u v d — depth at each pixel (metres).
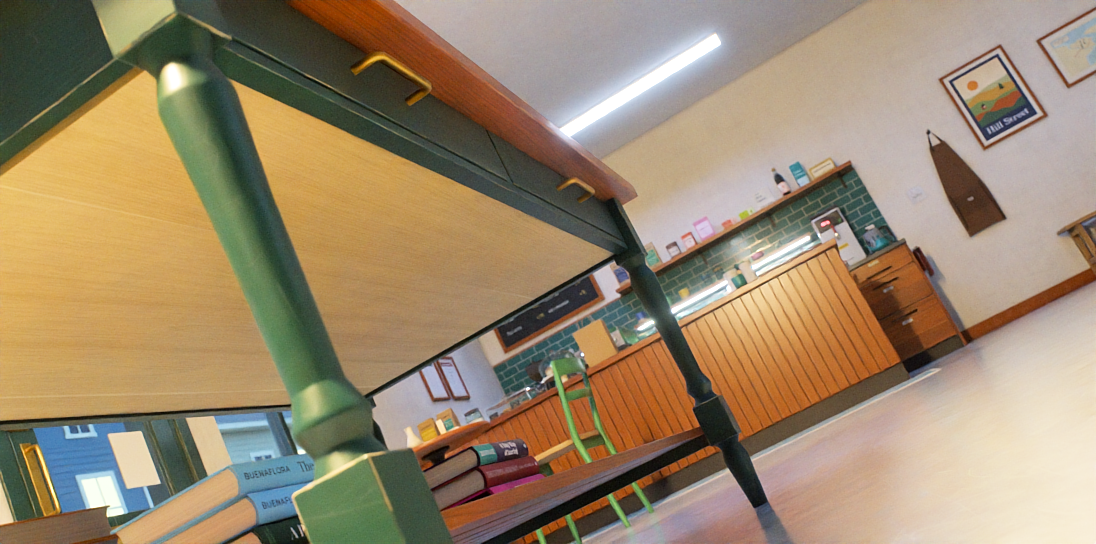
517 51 5.904
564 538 5.974
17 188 0.831
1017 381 1.874
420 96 1.135
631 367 5.893
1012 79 7.382
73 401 1.391
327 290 1.445
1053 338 2.661
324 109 0.933
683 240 8.015
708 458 5.719
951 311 7.402
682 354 2.012
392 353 1.993
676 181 8.217
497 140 1.464
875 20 7.773
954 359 5.023
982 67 7.462
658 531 2.747
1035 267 7.230
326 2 0.980
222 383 1.644
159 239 1.042
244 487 0.852
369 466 0.595
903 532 0.886
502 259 1.717
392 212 1.275
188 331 1.340
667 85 7.555
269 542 0.840
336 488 0.601
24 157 0.797
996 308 7.297
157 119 0.832
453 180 1.252
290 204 1.111
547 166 1.719
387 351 1.958
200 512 0.865
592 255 1.991
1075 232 6.956
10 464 3.535
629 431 5.878
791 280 5.629
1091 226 7.125
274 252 0.652
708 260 8.059
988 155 7.405
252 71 0.819
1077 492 0.703
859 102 7.763
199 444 4.565
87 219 0.934
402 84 1.162
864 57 7.779
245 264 0.649
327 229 1.228
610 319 8.302
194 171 0.668
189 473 4.400
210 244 1.112
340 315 1.590
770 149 7.972
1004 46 7.431
